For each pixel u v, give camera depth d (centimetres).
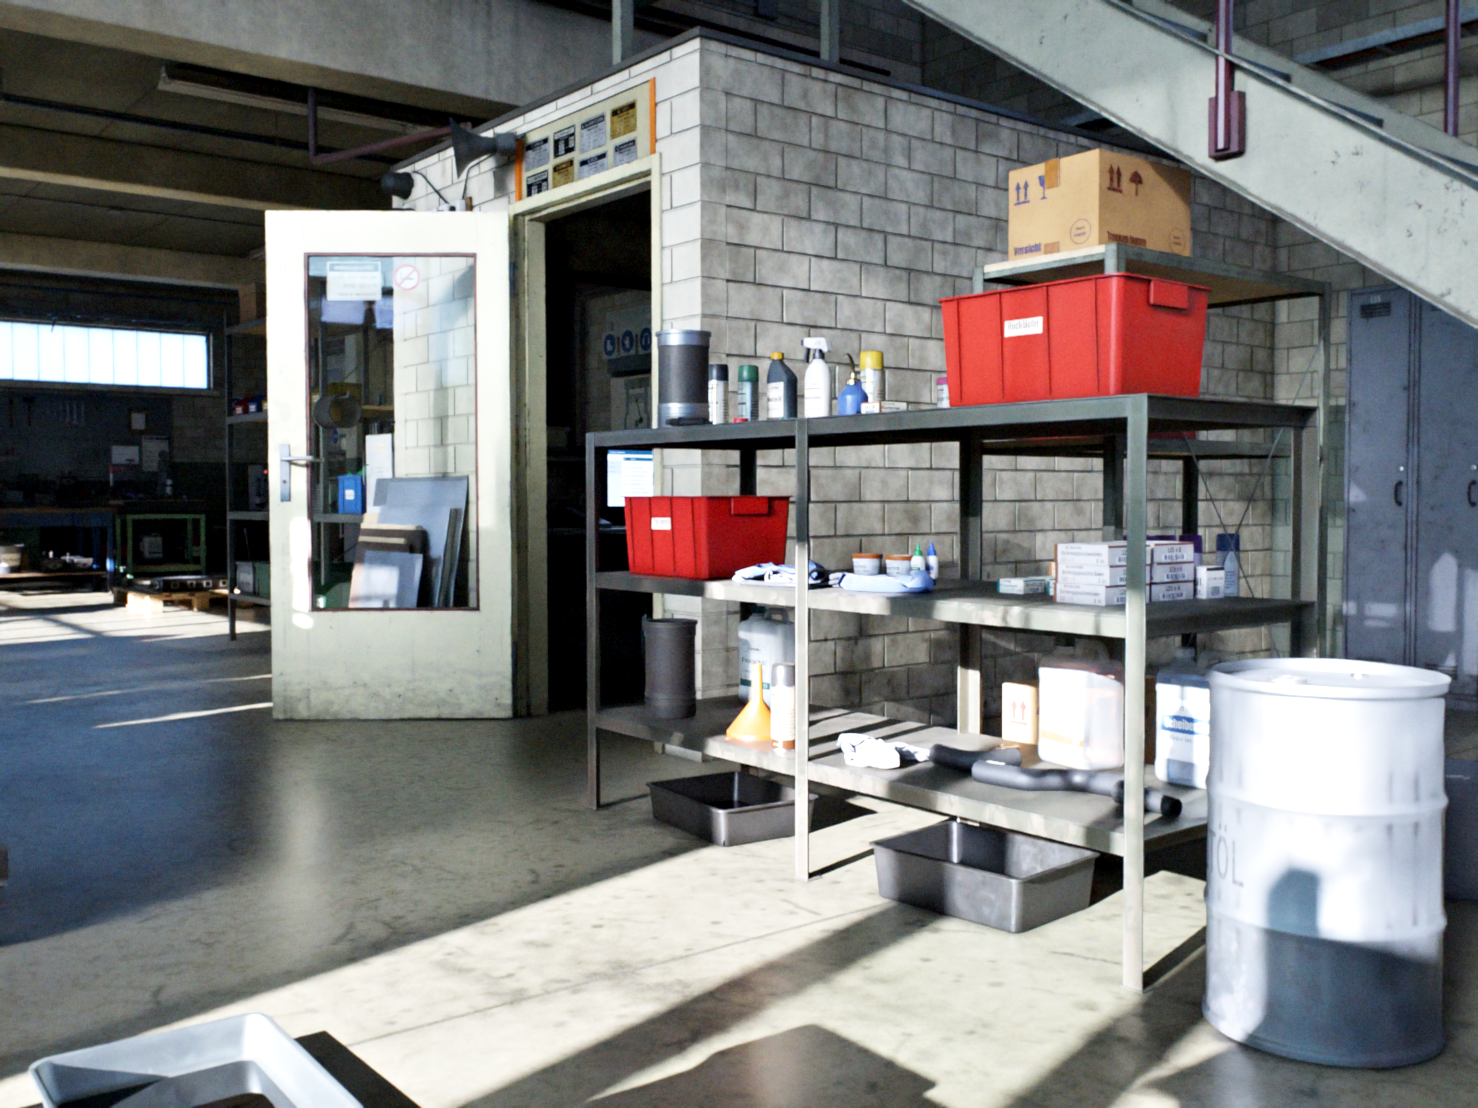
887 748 306.1
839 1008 236.8
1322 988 212.6
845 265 489.8
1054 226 347.2
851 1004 238.7
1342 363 643.8
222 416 1656.6
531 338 547.0
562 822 372.4
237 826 368.6
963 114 526.3
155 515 1341.3
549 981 250.3
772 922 284.7
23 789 415.9
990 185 537.4
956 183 525.0
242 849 344.5
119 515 1348.0
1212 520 641.0
